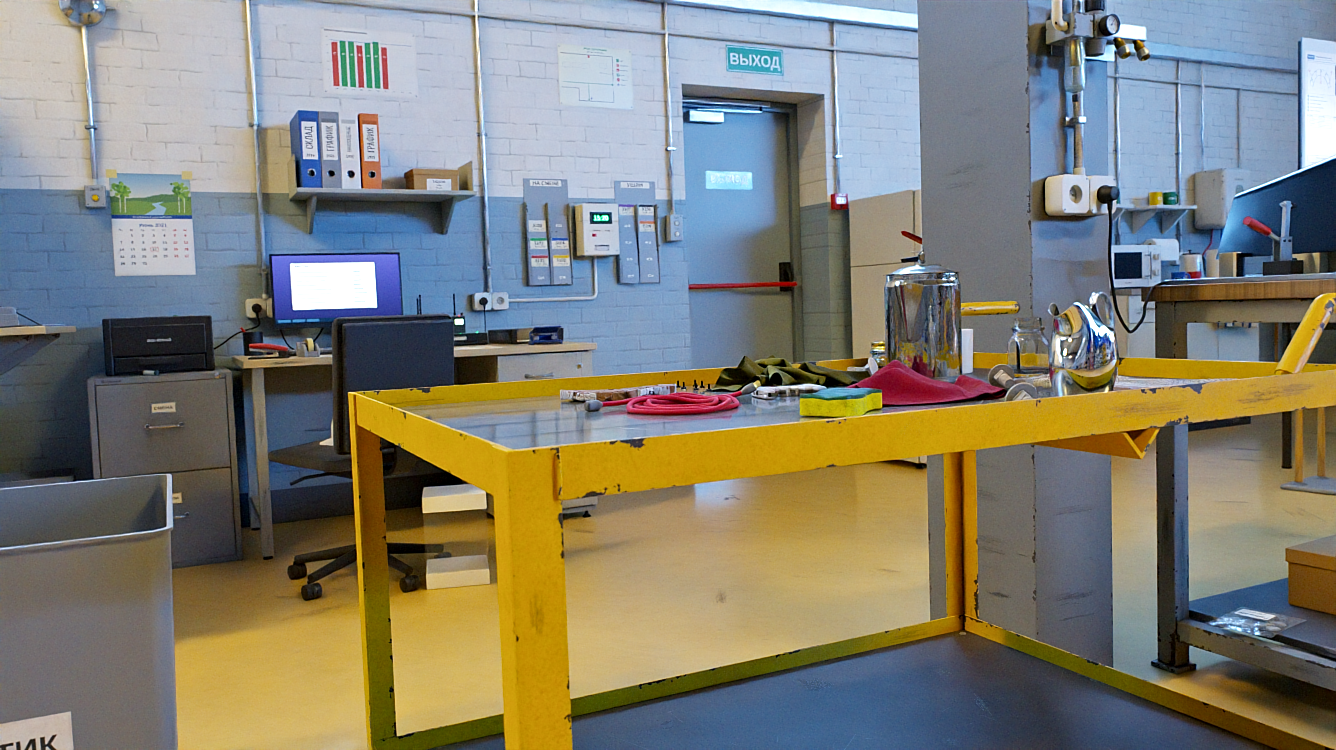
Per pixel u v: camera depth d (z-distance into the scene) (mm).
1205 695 2216
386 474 3276
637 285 5190
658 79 5200
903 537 3783
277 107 4402
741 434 912
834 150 5696
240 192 4349
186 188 4253
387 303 4430
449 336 3349
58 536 1383
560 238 4974
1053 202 2152
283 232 4431
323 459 3181
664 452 879
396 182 4637
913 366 1585
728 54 5371
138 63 4161
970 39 2291
